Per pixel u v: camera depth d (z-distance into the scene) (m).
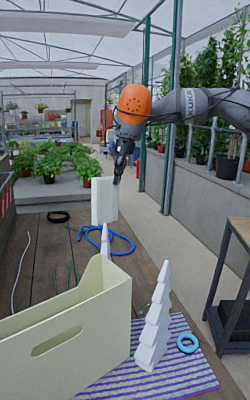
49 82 9.204
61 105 9.696
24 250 0.938
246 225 1.138
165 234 2.727
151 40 4.526
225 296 1.739
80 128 14.492
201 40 3.543
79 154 1.995
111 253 0.936
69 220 1.229
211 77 2.471
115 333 0.432
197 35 3.624
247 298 1.703
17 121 9.405
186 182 2.779
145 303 0.688
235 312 1.027
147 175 4.012
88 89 9.761
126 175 5.306
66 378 0.379
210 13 2.945
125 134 0.804
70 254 0.930
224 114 0.783
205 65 2.451
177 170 2.973
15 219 1.214
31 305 0.656
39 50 6.798
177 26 2.392
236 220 1.195
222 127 2.335
